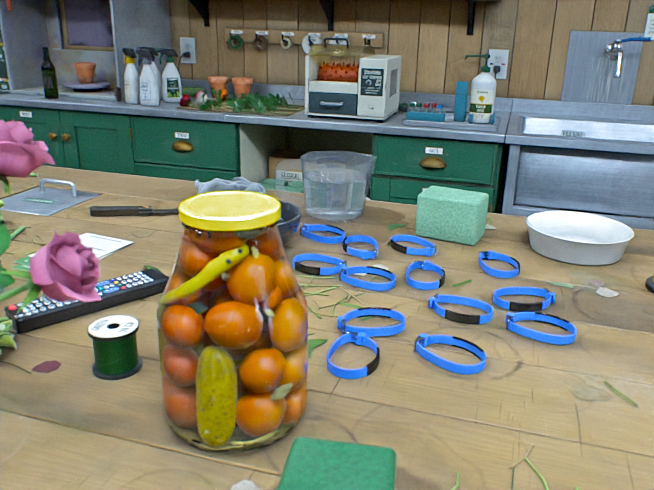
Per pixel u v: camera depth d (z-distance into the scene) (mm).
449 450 564
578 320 815
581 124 2592
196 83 3147
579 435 589
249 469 538
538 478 533
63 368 677
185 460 544
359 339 736
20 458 541
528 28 2647
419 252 1017
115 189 1353
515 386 665
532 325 798
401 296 873
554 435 588
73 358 697
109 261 967
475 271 965
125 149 2724
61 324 771
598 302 868
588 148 2150
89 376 664
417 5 2749
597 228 1103
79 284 431
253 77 3073
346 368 691
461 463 548
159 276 865
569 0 2571
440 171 2351
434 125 2315
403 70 2855
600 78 2625
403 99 2872
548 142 2182
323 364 698
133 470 530
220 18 3028
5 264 946
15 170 483
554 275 956
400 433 586
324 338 754
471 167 2312
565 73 2658
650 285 906
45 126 2818
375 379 671
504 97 2764
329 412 614
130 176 1461
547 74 2685
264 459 547
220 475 527
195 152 2629
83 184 1386
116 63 2738
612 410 628
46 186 1368
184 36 3110
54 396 628
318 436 579
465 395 647
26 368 676
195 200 538
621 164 2188
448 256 1022
